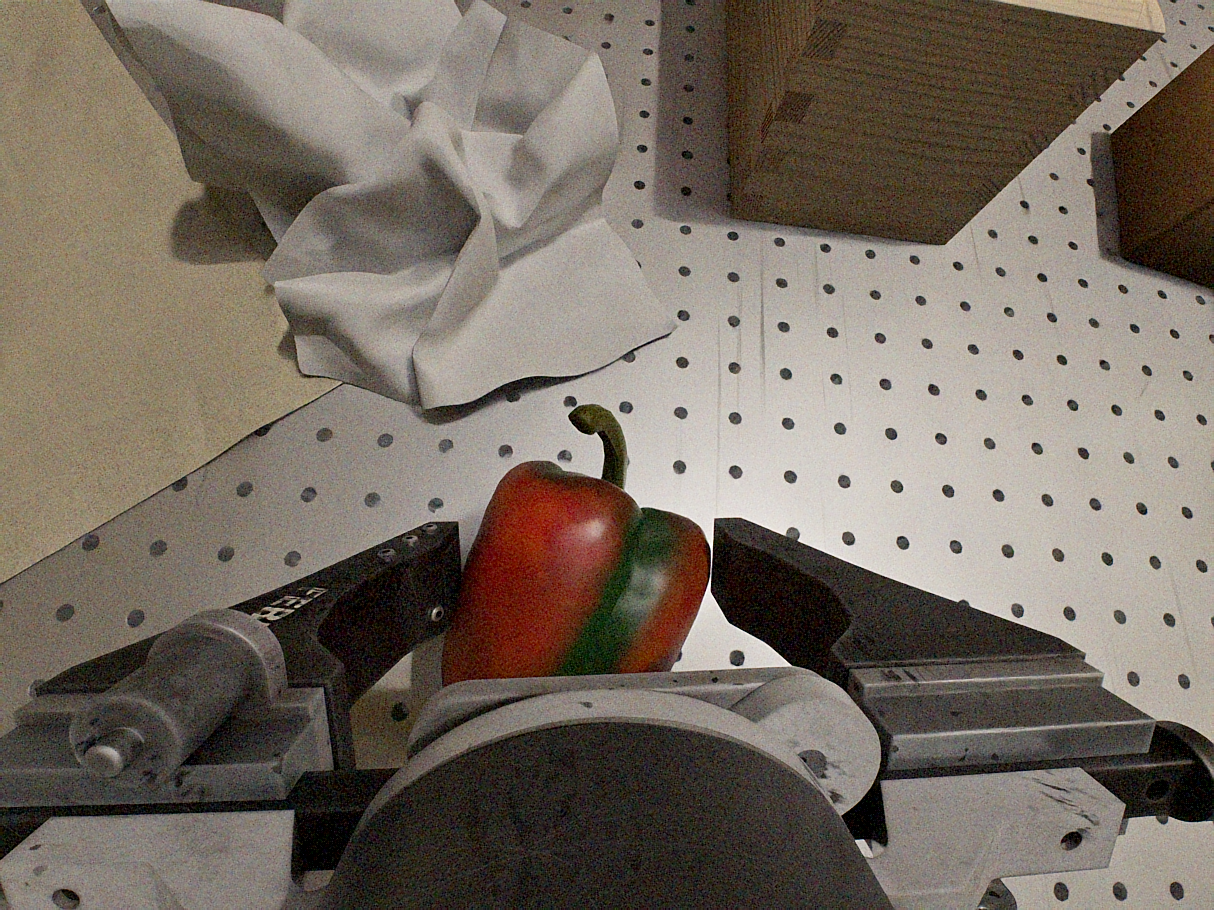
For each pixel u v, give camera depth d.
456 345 0.204
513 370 0.197
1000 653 0.079
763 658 0.190
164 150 0.230
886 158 0.213
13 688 0.163
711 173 0.259
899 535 0.210
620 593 0.128
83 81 0.237
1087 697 0.072
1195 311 0.265
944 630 0.086
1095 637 0.205
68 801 0.059
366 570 0.110
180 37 0.136
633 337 0.220
